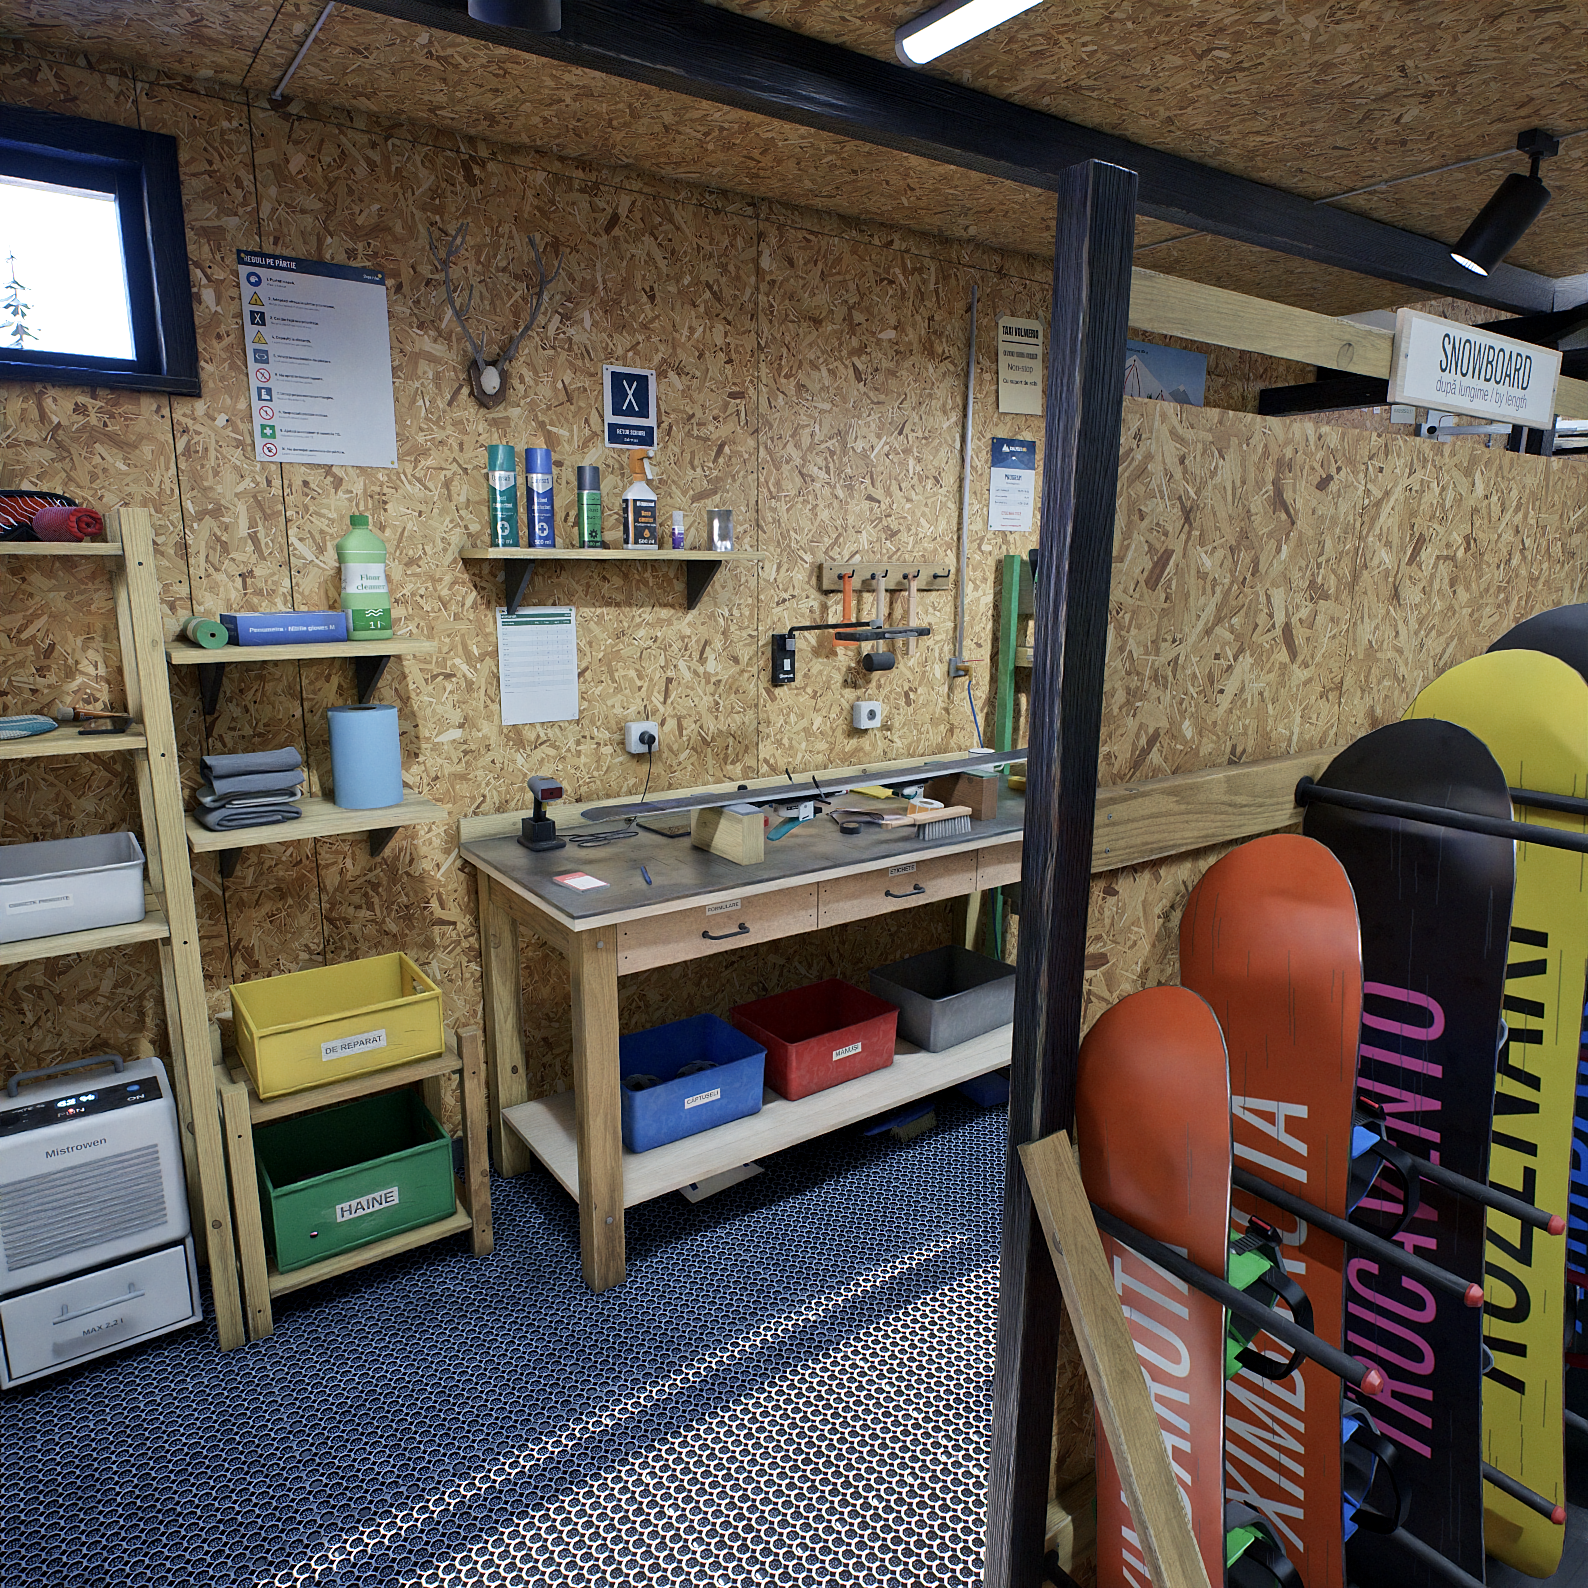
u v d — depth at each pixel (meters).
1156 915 1.378
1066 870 1.191
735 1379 2.162
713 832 2.610
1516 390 1.673
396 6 1.622
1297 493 1.396
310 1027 2.245
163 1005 2.407
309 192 2.294
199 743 2.357
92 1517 1.836
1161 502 1.239
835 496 3.232
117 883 2.004
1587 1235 1.679
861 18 1.925
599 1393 2.118
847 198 2.928
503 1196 2.772
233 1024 2.428
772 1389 2.130
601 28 1.767
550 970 2.955
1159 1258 1.205
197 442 2.255
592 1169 2.335
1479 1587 1.396
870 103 2.090
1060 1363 1.432
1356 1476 1.439
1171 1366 1.247
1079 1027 1.256
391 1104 2.673
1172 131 2.468
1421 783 1.361
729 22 1.894
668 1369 2.180
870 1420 2.061
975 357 3.455
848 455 3.233
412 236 2.426
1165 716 1.315
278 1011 2.476
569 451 2.727
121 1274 2.131
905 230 3.209
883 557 3.380
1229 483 1.307
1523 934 1.482
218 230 2.211
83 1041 2.328
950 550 3.539
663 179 2.745
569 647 2.815
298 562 2.408
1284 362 4.428
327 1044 2.271
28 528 1.894
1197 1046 1.173
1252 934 1.310
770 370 3.025
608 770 2.950
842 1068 2.933
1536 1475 1.593
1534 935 1.471
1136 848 1.268
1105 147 2.475
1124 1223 1.256
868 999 3.133
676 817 2.944
